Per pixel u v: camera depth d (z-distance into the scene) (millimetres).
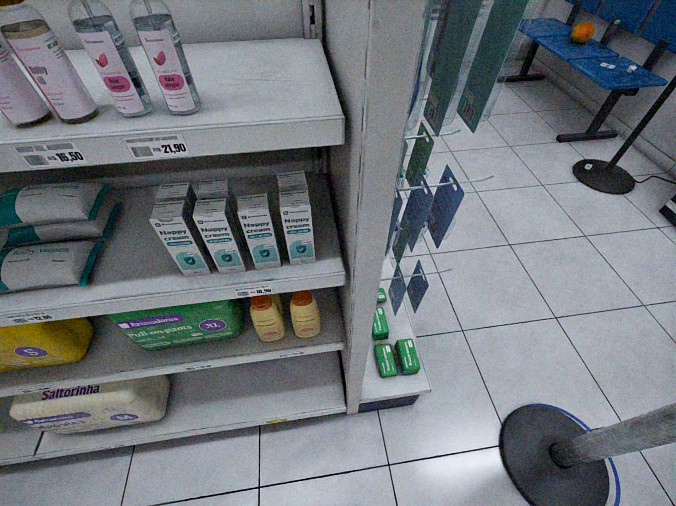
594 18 2330
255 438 1079
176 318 671
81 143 357
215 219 469
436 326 1334
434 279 1481
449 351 1266
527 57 2648
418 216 525
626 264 1533
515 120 2367
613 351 1264
